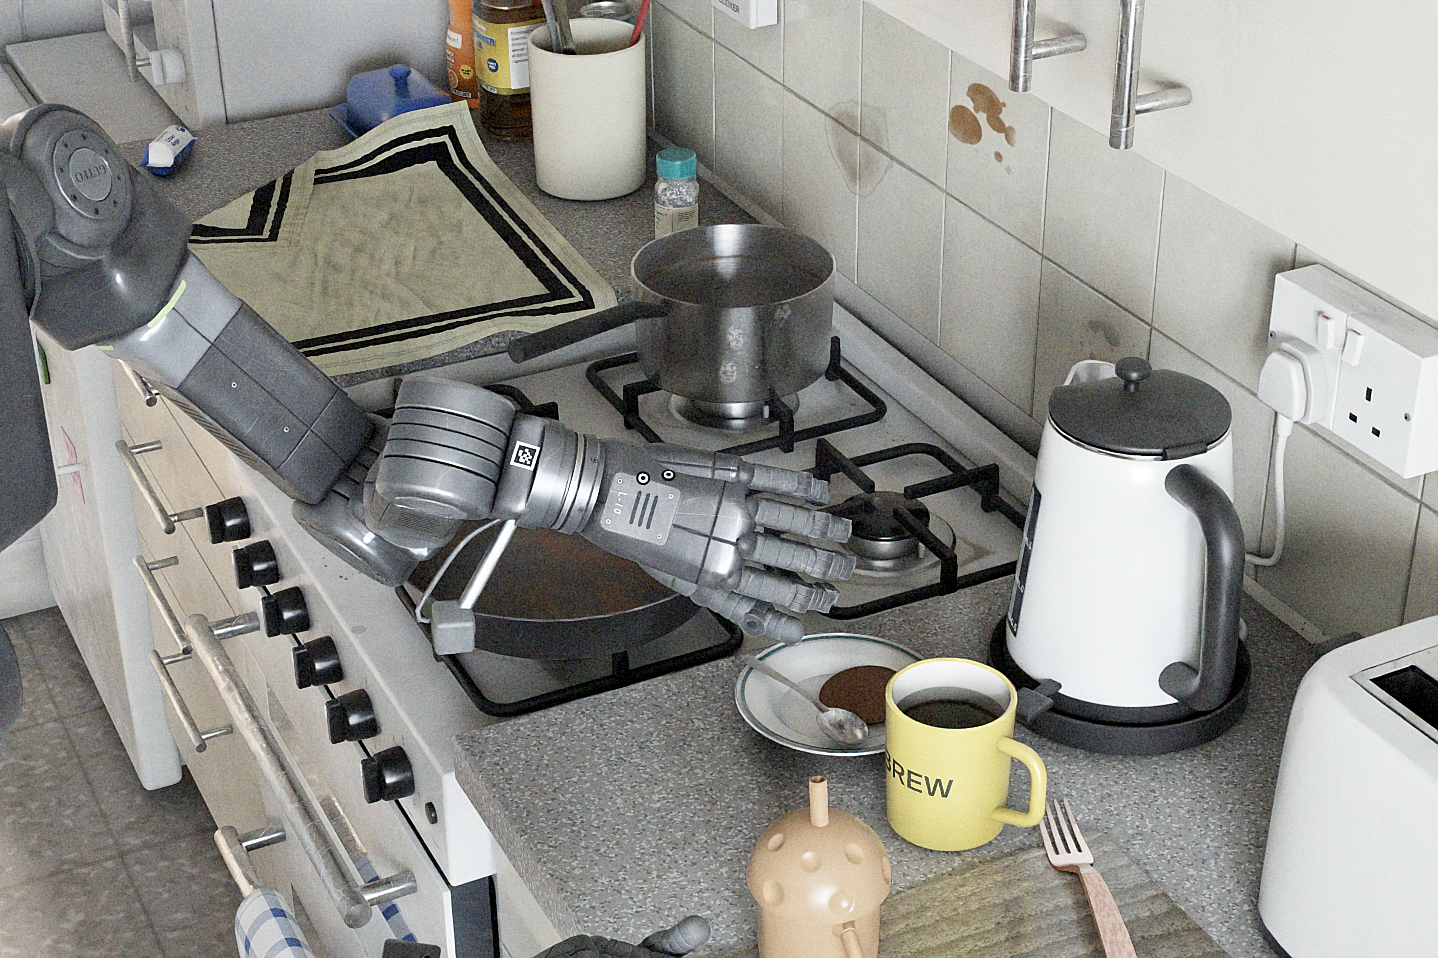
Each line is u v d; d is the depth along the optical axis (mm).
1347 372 1526
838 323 2198
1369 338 1499
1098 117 1258
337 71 2698
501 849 1637
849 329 2186
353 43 2692
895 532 1874
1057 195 1861
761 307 1982
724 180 2426
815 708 1607
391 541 1537
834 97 2165
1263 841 1484
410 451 1324
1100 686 1554
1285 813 1345
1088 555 1524
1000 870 1457
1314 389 1542
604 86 2342
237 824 2606
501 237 2324
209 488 2308
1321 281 1559
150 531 2689
